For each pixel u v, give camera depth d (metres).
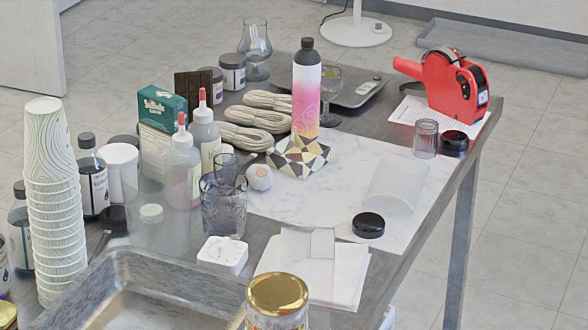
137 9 4.950
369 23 4.688
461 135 1.969
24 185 1.585
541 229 3.276
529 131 3.843
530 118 3.933
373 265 1.642
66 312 1.477
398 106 2.122
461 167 1.909
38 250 1.510
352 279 1.602
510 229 3.278
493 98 2.150
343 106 2.126
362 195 1.821
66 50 4.537
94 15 4.890
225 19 4.829
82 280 1.510
